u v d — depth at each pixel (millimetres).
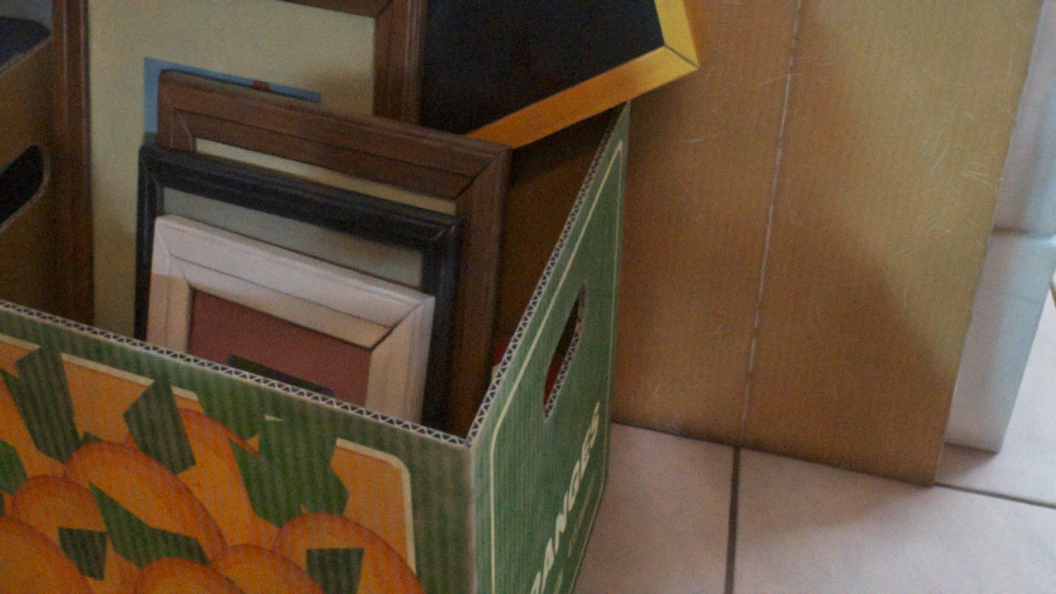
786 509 804
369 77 642
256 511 501
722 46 728
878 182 738
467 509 449
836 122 729
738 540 781
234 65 670
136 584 568
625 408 865
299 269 583
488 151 575
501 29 664
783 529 789
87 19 692
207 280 608
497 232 585
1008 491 820
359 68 643
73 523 562
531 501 556
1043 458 847
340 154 604
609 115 671
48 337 494
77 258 730
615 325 737
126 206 719
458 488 444
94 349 487
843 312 782
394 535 473
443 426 606
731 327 811
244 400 467
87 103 703
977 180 720
